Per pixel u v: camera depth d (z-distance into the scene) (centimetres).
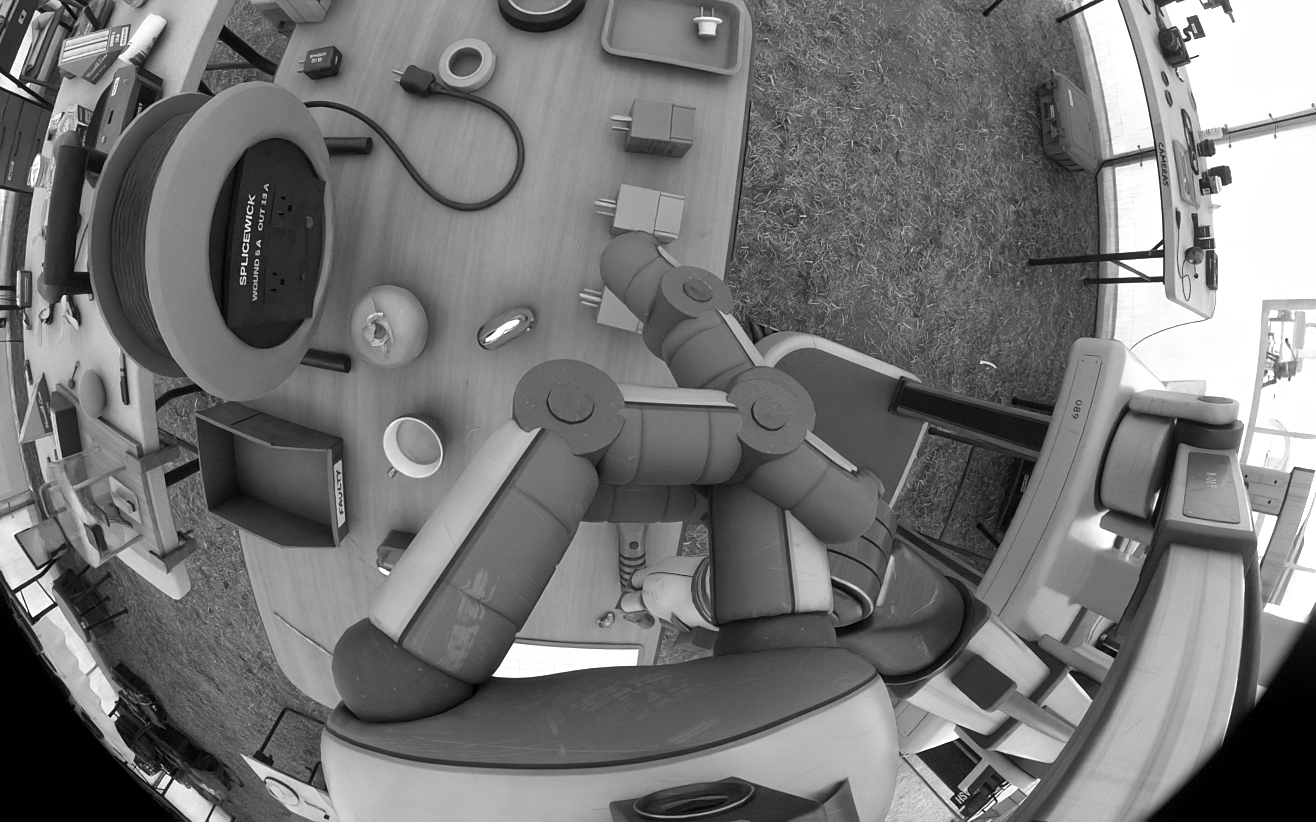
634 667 5.1
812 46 136.6
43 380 25.7
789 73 134.1
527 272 47.3
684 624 24.6
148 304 17.8
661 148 47.6
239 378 24.0
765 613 6.1
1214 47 80.0
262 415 39.5
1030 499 39.1
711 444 7.4
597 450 6.6
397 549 39.1
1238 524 8.3
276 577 38.6
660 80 50.5
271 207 26.7
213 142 19.4
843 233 135.5
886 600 16.7
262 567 38.2
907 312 139.3
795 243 132.4
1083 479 33.6
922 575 17.6
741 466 7.8
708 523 8.3
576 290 48.2
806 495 7.3
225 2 40.7
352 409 43.0
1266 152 61.7
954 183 145.5
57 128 25.9
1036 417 65.0
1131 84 140.4
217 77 98.9
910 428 109.0
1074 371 40.6
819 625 5.9
